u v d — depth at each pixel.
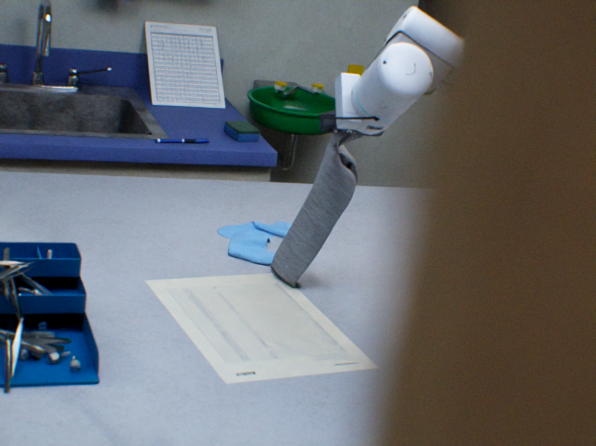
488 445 0.134
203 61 3.466
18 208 2.583
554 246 0.121
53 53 3.386
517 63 0.129
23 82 3.321
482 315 0.135
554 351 0.121
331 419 1.916
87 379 1.912
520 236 0.128
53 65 3.399
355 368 2.097
